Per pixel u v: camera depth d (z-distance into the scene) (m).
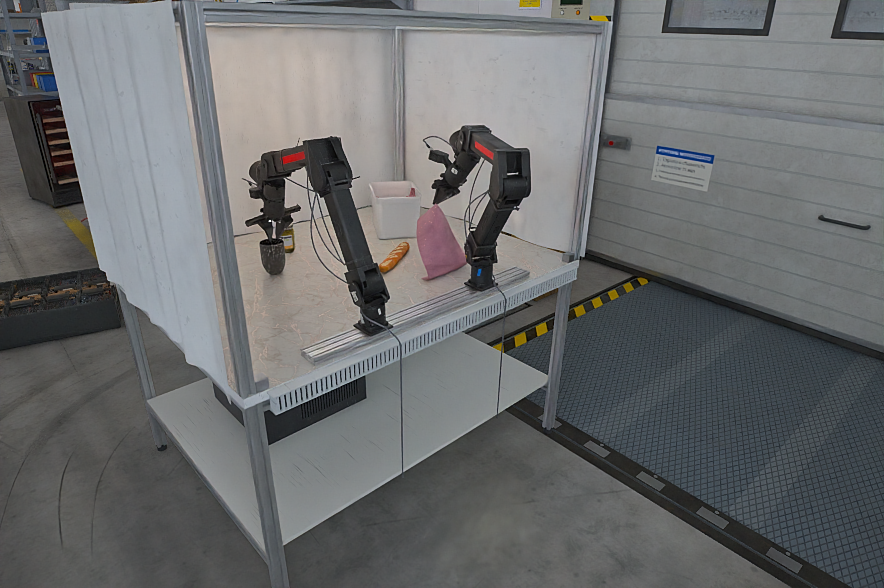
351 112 2.194
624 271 3.647
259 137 1.966
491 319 3.015
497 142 1.397
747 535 1.724
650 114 3.229
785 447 2.103
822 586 1.559
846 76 2.537
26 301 2.769
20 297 2.861
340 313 1.486
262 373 1.171
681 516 1.793
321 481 1.594
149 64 0.966
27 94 4.799
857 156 2.540
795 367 2.624
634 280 3.529
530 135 1.897
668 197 3.284
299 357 1.283
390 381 2.058
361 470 1.638
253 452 1.213
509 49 1.866
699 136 3.055
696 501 1.851
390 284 1.661
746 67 2.840
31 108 4.347
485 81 1.966
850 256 2.669
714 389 2.449
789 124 2.714
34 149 4.556
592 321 3.014
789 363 2.656
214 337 1.117
